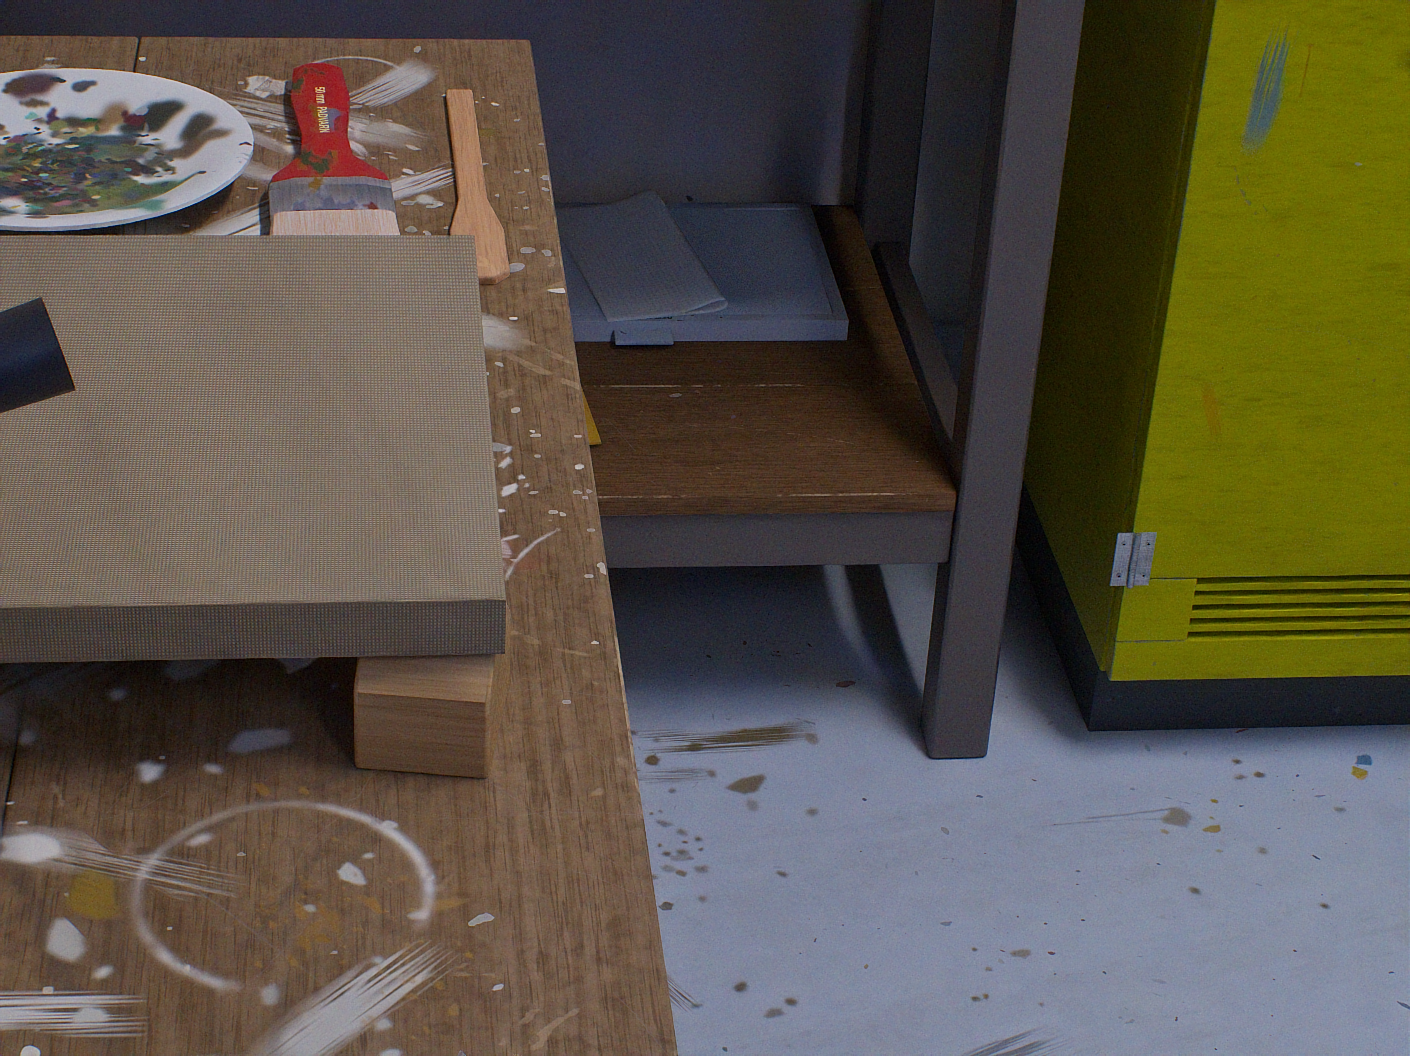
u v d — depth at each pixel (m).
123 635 0.780
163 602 0.777
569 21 2.554
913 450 2.243
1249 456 2.164
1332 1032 2.053
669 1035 0.720
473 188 1.152
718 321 2.379
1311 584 2.238
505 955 0.744
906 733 2.351
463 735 0.802
